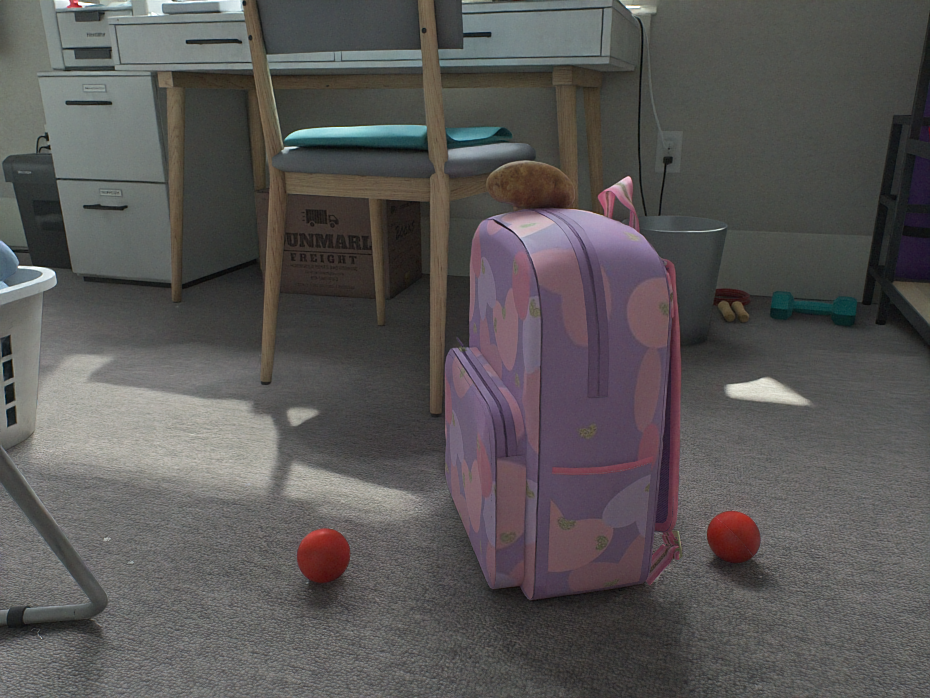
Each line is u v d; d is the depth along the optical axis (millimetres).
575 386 756
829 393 1475
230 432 1312
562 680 752
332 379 1558
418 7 1197
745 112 2082
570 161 1722
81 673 766
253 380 1554
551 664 773
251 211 2584
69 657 787
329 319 1981
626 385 766
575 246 770
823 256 2120
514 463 800
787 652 790
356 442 1272
